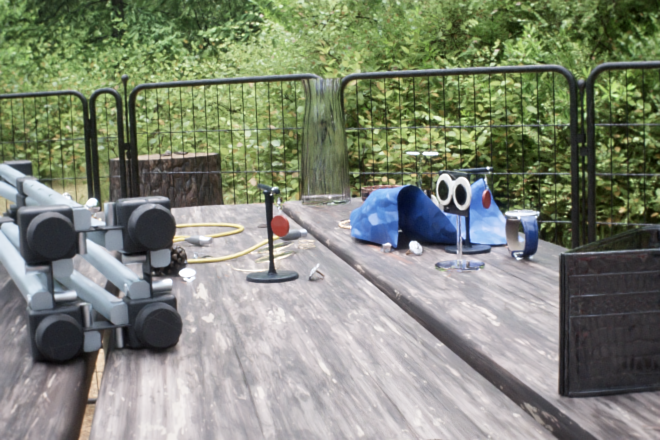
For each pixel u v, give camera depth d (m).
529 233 0.958
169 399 0.550
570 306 0.516
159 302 0.659
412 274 0.920
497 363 0.604
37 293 0.633
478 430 0.477
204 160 5.410
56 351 0.621
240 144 6.134
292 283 0.901
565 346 0.521
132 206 0.653
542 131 5.602
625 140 4.806
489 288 0.837
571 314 0.517
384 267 0.966
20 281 0.683
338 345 0.662
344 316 0.752
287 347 0.661
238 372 0.603
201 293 0.866
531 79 5.349
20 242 0.634
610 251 0.515
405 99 5.988
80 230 0.640
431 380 0.568
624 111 5.377
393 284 0.881
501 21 5.807
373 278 0.952
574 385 0.521
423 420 0.496
